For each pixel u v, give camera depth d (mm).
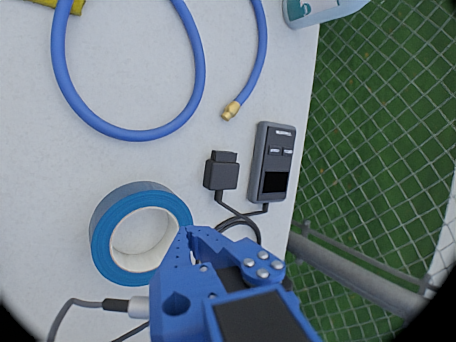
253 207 385
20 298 222
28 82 216
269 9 360
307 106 428
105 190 265
